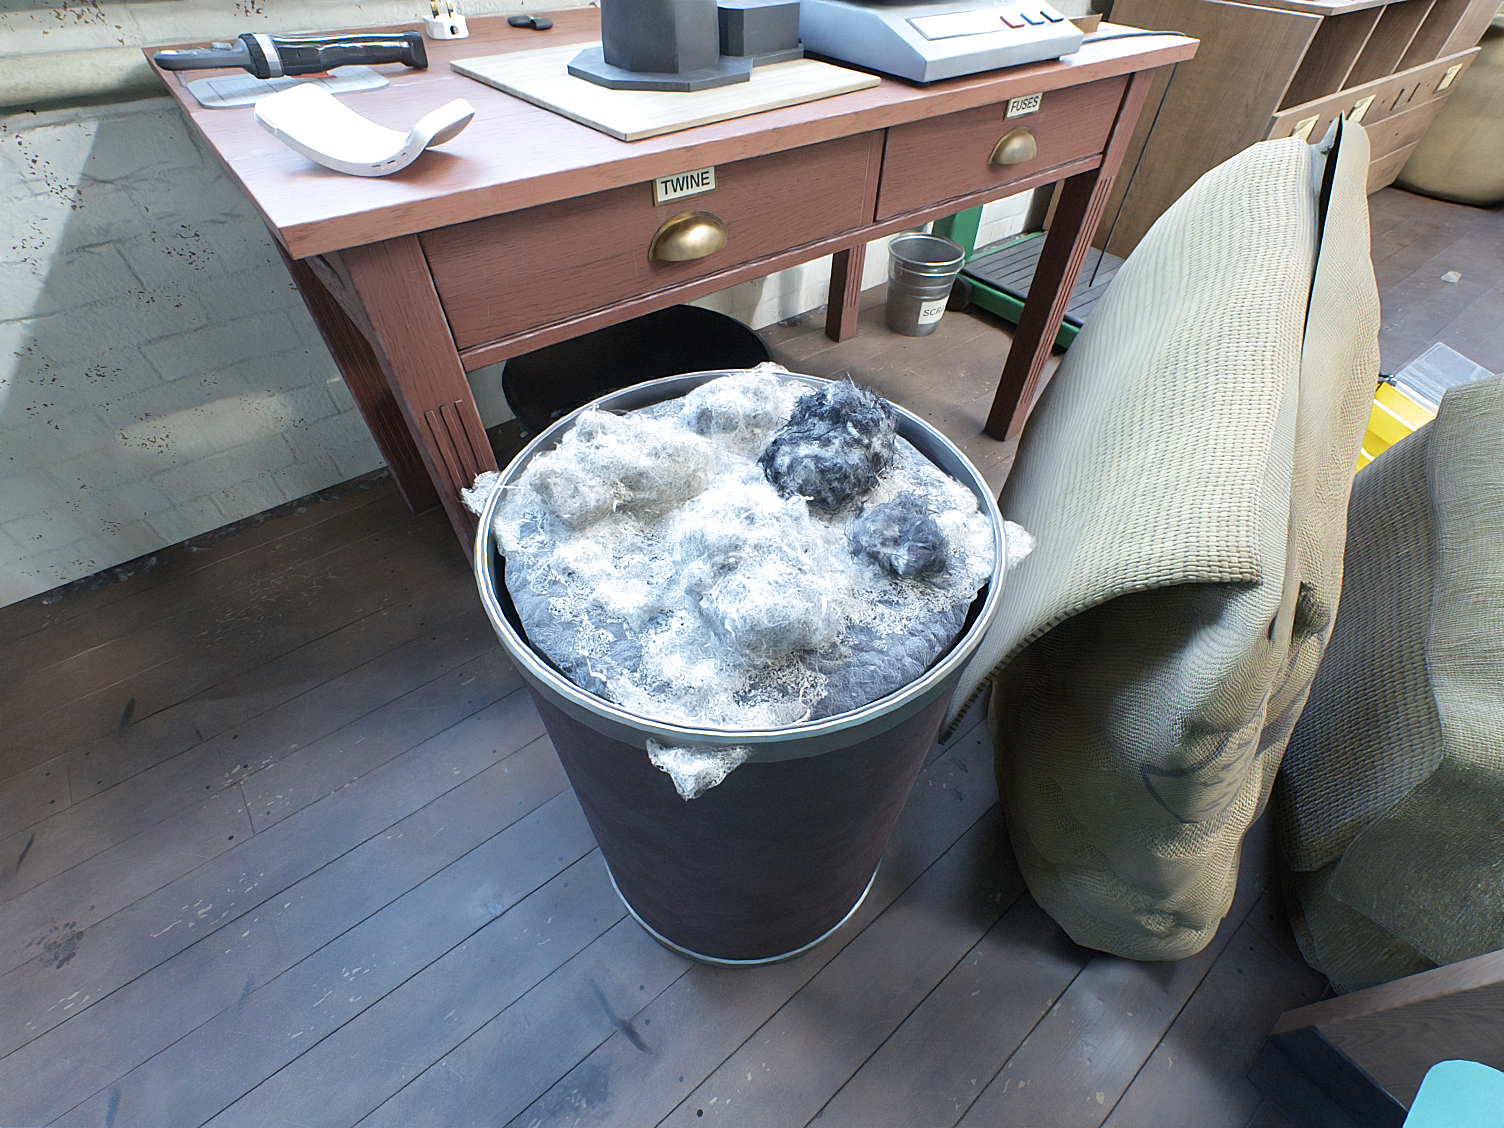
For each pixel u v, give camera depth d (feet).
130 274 3.353
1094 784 2.224
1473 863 2.065
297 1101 2.390
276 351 3.944
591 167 1.894
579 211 2.085
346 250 1.741
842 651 1.421
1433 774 2.037
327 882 2.889
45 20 2.741
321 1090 2.412
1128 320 2.583
